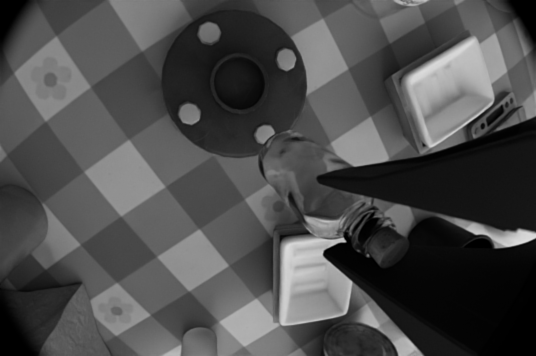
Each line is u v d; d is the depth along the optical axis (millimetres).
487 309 74
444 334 71
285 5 254
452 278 91
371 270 102
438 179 63
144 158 263
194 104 235
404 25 283
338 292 306
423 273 96
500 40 314
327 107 288
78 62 229
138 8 229
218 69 226
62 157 246
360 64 284
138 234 280
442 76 283
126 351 313
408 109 268
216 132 246
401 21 281
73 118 240
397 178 74
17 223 206
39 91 227
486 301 77
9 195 217
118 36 231
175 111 236
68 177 252
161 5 232
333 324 368
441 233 312
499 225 53
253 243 310
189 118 236
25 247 214
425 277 94
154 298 302
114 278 287
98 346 287
